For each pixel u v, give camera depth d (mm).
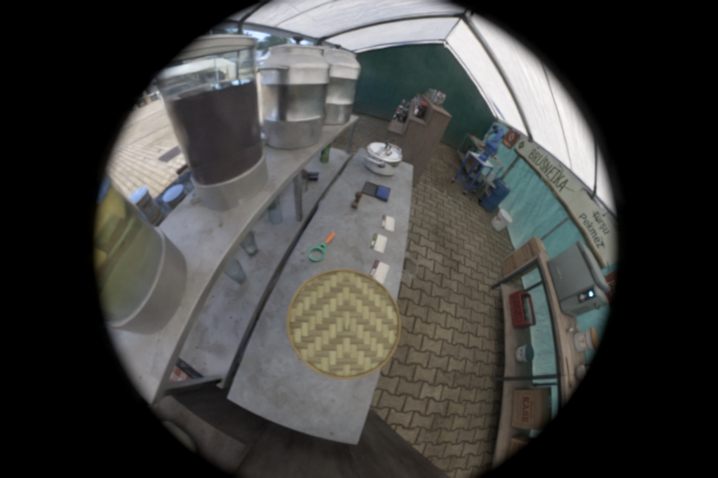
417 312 1498
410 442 819
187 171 1950
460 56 2279
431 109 1677
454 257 1955
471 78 2842
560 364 588
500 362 1279
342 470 254
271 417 324
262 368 405
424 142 1978
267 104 457
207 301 528
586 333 597
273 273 666
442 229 2179
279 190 502
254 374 387
